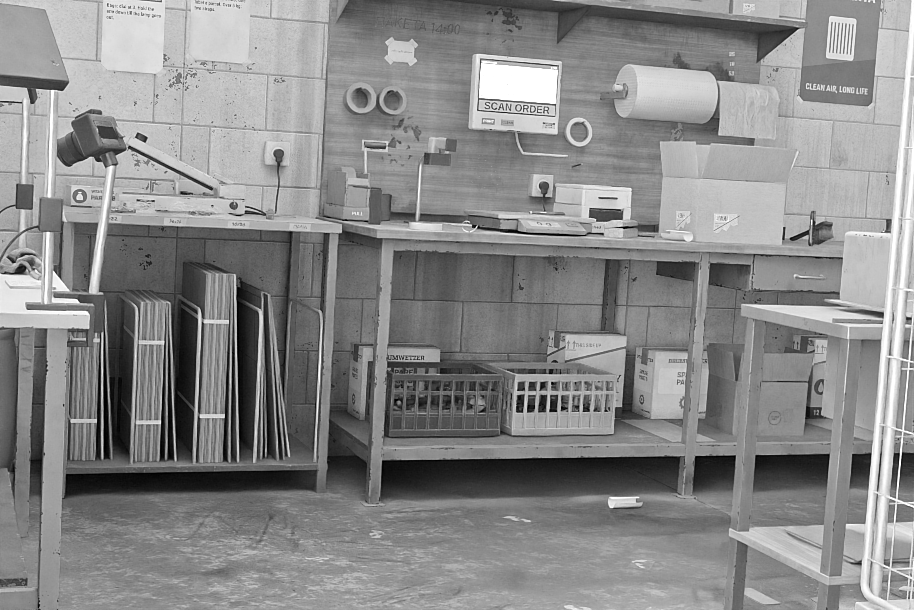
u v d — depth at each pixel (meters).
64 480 4.420
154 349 4.541
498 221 4.726
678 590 3.829
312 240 5.205
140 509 4.356
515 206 5.411
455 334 5.436
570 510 4.681
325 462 4.703
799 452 5.121
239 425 5.028
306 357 5.245
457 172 5.316
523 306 5.520
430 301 5.389
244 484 4.775
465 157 5.320
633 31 5.499
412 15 5.190
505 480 5.083
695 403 4.948
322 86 5.154
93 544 3.937
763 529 3.653
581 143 5.426
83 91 4.873
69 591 3.505
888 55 5.964
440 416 4.803
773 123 5.482
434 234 4.515
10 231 4.844
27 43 2.834
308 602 3.531
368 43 5.146
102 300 3.163
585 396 5.168
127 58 4.906
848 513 4.883
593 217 5.045
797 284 5.036
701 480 5.287
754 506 4.904
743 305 3.586
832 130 5.914
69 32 4.835
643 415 5.524
